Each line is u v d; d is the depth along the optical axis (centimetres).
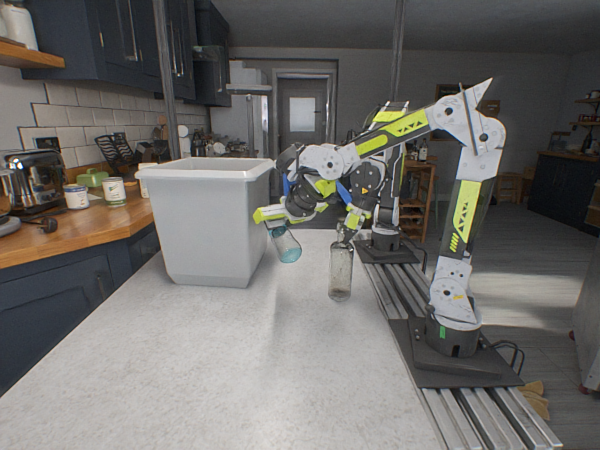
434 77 466.6
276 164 62.5
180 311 77.8
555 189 420.7
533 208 468.6
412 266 95.5
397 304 74.8
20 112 129.6
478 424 45.6
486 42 402.9
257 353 64.0
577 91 449.1
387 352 64.7
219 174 74.5
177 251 84.9
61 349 63.9
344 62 459.1
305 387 55.8
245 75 366.9
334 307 80.4
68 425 47.8
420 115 47.0
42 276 89.2
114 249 103.2
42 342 93.4
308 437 46.8
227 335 69.3
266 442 46.0
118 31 145.6
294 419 49.7
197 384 56.1
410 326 63.3
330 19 326.1
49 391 53.8
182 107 303.4
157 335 68.8
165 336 68.6
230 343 66.7
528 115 485.3
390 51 454.6
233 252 83.4
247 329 71.4
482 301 227.3
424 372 53.4
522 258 302.1
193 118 334.1
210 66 295.6
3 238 90.0
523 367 164.9
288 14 312.5
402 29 111.5
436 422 47.6
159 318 74.8
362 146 52.5
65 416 49.2
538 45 409.8
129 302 81.2
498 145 44.1
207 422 48.9
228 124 385.1
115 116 195.3
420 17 314.6
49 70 128.9
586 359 145.3
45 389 54.2
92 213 115.7
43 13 122.0
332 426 48.6
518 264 288.9
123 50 148.6
